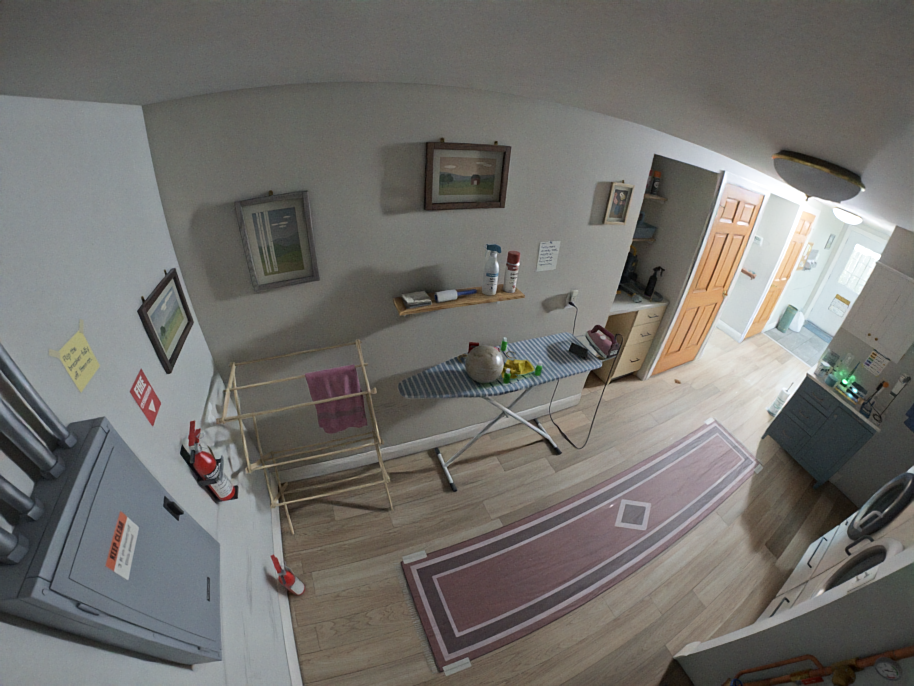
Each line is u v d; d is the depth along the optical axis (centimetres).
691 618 142.3
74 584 28.2
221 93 85.8
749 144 98.1
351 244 140.9
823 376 207.3
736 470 231.1
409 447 234.1
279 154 107.7
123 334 70.3
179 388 101.4
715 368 352.3
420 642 137.3
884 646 45.3
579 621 148.1
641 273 303.1
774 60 25.2
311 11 31.9
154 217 91.3
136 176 77.3
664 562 174.1
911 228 120.3
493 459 240.5
